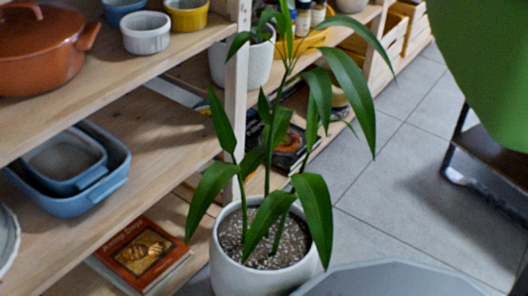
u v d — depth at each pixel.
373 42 1.038
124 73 0.865
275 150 1.689
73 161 1.086
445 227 1.579
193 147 1.177
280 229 1.086
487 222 1.604
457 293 1.064
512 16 0.259
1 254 0.807
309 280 1.084
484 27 0.287
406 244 1.517
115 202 1.024
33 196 0.960
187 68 1.328
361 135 1.937
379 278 1.090
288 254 1.146
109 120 1.240
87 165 1.079
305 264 1.107
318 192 0.896
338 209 1.623
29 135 0.719
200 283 1.368
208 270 1.404
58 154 1.101
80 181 0.983
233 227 1.204
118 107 1.285
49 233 0.946
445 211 1.636
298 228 1.211
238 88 1.148
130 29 0.950
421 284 1.081
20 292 0.835
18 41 0.750
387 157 1.841
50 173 1.051
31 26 0.781
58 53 0.775
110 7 0.968
